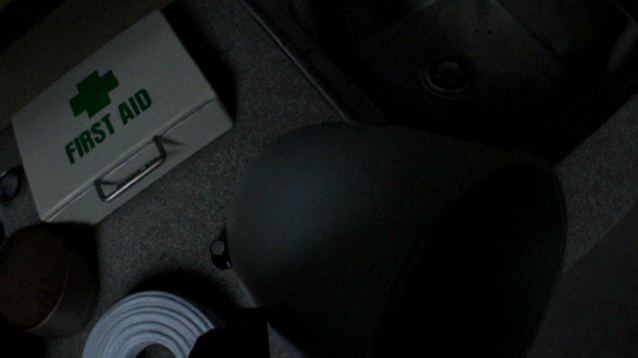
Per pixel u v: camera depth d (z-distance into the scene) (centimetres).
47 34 60.8
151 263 54.1
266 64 62.3
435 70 77.7
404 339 9.0
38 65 63.4
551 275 12.4
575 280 129.4
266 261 11.0
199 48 65.4
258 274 11.6
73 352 51.2
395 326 9.6
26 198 61.0
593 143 50.8
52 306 46.9
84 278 51.2
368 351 8.4
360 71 79.9
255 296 12.0
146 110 53.5
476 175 8.8
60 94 57.3
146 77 55.4
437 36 80.3
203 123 55.5
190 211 55.9
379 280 8.5
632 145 49.8
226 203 55.5
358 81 79.2
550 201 11.6
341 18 75.5
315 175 10.9
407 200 9.1
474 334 13.5
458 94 75.2
